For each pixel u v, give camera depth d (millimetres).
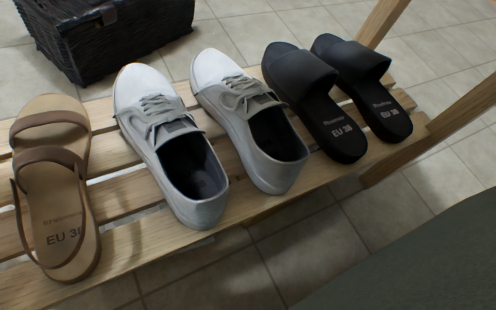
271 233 588
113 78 707
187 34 845
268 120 413
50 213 299
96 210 327
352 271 352
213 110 413
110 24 610
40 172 322
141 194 347
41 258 274
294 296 535
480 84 419
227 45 856
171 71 758
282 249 576
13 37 709
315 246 593
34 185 312
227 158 397
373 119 469
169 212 343
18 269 282
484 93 418
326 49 510
